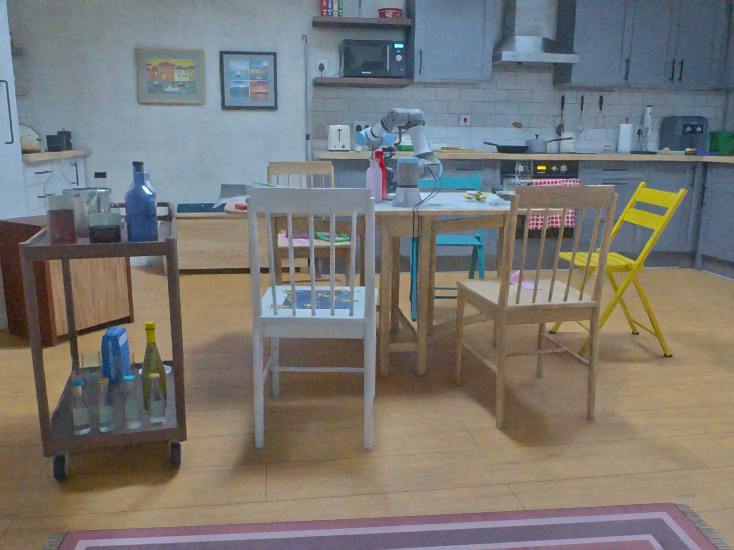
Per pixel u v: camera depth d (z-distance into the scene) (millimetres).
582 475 2010
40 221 3170
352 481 1964
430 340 2913
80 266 3242
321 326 2111
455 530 1716
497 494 1900
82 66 4703
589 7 4839
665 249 5101
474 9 4717
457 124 5203
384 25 4794
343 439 2234
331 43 4928
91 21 4645
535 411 2476
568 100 5296
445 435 2272
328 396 2599
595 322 2348
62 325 3194
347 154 4521
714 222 4884
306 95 4944
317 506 1830
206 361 2980
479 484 1954
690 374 2876
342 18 4671
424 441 2226
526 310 2291
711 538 1692
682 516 1785
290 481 1960
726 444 2219
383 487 1932
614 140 5433
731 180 4677
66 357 3009
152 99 4804
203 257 4743
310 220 1983
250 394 2610
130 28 4694
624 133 5277
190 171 4984
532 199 2144
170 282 1885
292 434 2267
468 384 2739
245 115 4953
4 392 2596
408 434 2277
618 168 4897
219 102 4903
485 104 5201
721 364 3006
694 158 4921
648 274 4966
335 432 2286
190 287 4395
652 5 4907
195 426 2319
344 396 2601
